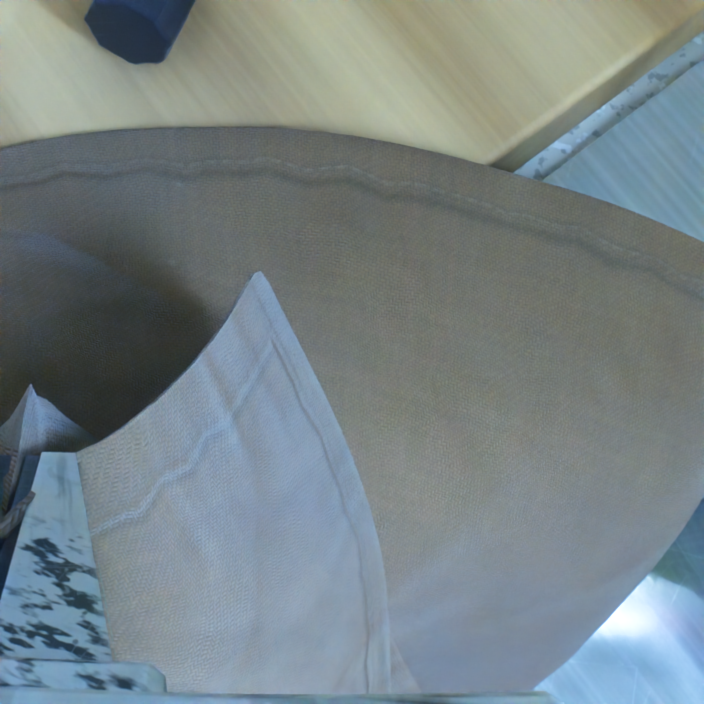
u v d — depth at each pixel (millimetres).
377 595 236
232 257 249
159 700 94
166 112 263
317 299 246
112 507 160
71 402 218
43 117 264
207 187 255
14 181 256
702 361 251
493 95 261
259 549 188
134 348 232
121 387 226
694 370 252
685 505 268
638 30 265
